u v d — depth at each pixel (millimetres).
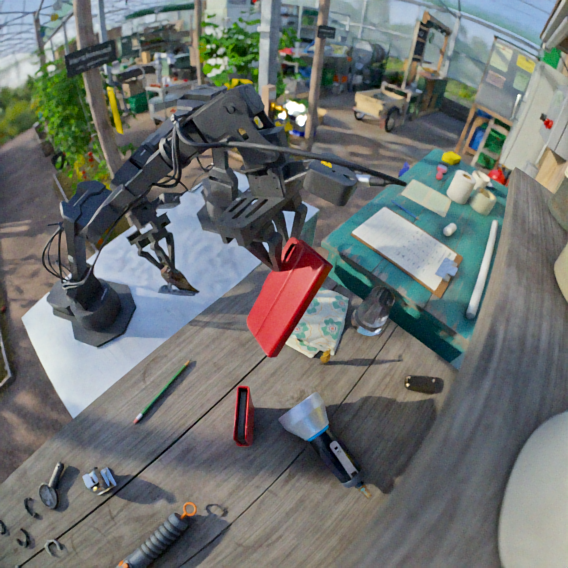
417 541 59
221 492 385
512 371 99
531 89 668
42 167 2773
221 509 365
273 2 1272
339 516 368
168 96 3507
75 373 548
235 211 285
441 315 646
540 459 57
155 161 275
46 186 2445
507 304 124
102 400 457
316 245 2017
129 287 724
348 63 4567
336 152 3030
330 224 2179
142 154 493
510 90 1957
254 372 533
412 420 482
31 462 330
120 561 258
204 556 303
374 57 4804
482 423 85
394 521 65
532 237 169
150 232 494
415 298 675
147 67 3686
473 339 125
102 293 609
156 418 454
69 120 1141
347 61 4509
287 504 380
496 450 78
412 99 4195
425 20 2935
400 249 779
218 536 332
